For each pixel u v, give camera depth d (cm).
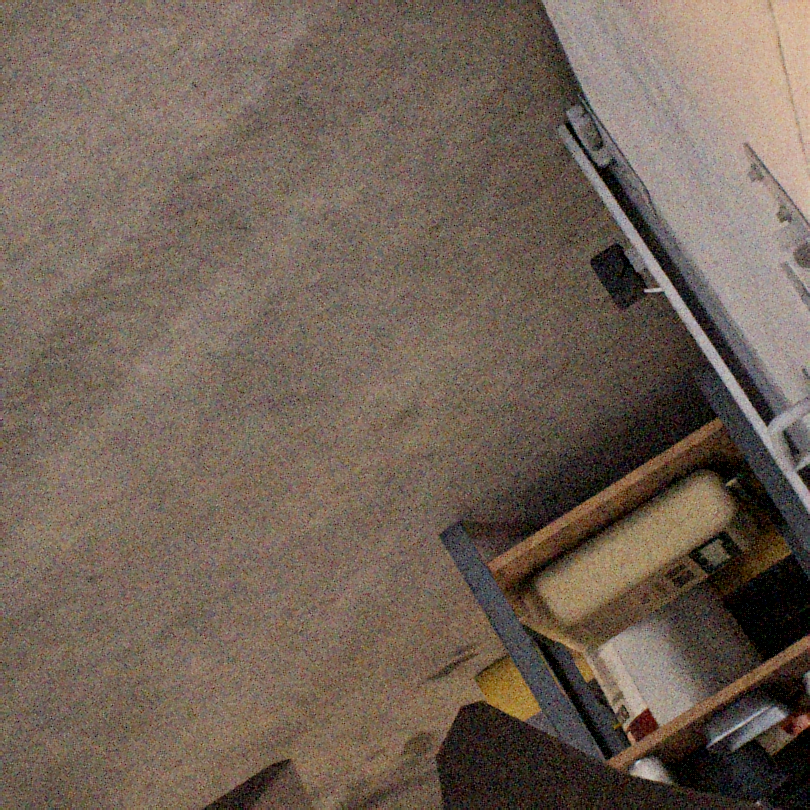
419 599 360.9
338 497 300.7
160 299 224.7
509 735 13.2
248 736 379.3
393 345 265.7
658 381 328.2
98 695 320.5
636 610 355.2
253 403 259.1
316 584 327.6
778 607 452.2
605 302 289.3
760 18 98.3
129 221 207.9
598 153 236.7
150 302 224.1
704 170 160.5
